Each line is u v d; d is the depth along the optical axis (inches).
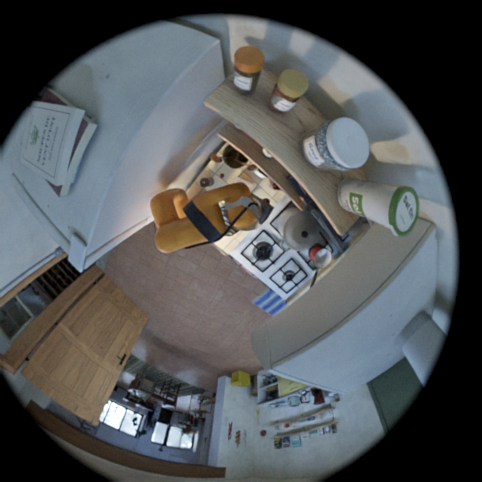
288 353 10.79
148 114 7.71
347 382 13.49
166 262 86.28
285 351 11.17
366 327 8.35
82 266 13.74
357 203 7.68
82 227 12.00
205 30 4.59
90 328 67.94
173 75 6.21
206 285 90.29
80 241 12.28
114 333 78.77
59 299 60.61
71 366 47.33
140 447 161.12
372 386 13.67
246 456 71.35
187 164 24.39
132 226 23.31
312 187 10.02
